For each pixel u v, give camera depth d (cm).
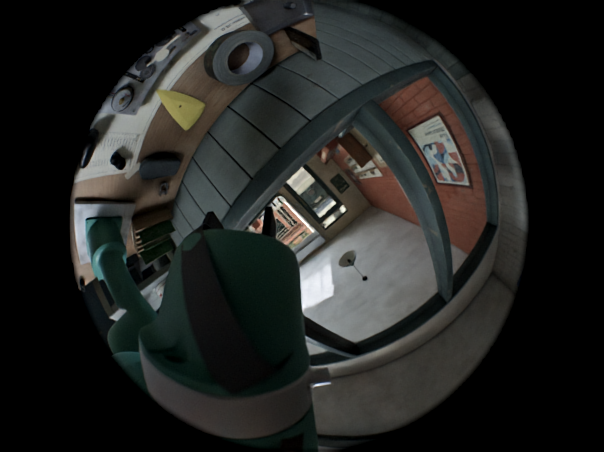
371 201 369.7
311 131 23.4
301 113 23.2
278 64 17.9
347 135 163.2
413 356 44.2
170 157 19.1
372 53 11.2
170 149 17.6
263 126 24.9
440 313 34.0
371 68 14.6
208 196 32.0
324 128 22.8
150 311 9.8
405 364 42.9
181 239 39.2
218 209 32.6
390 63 11.4
